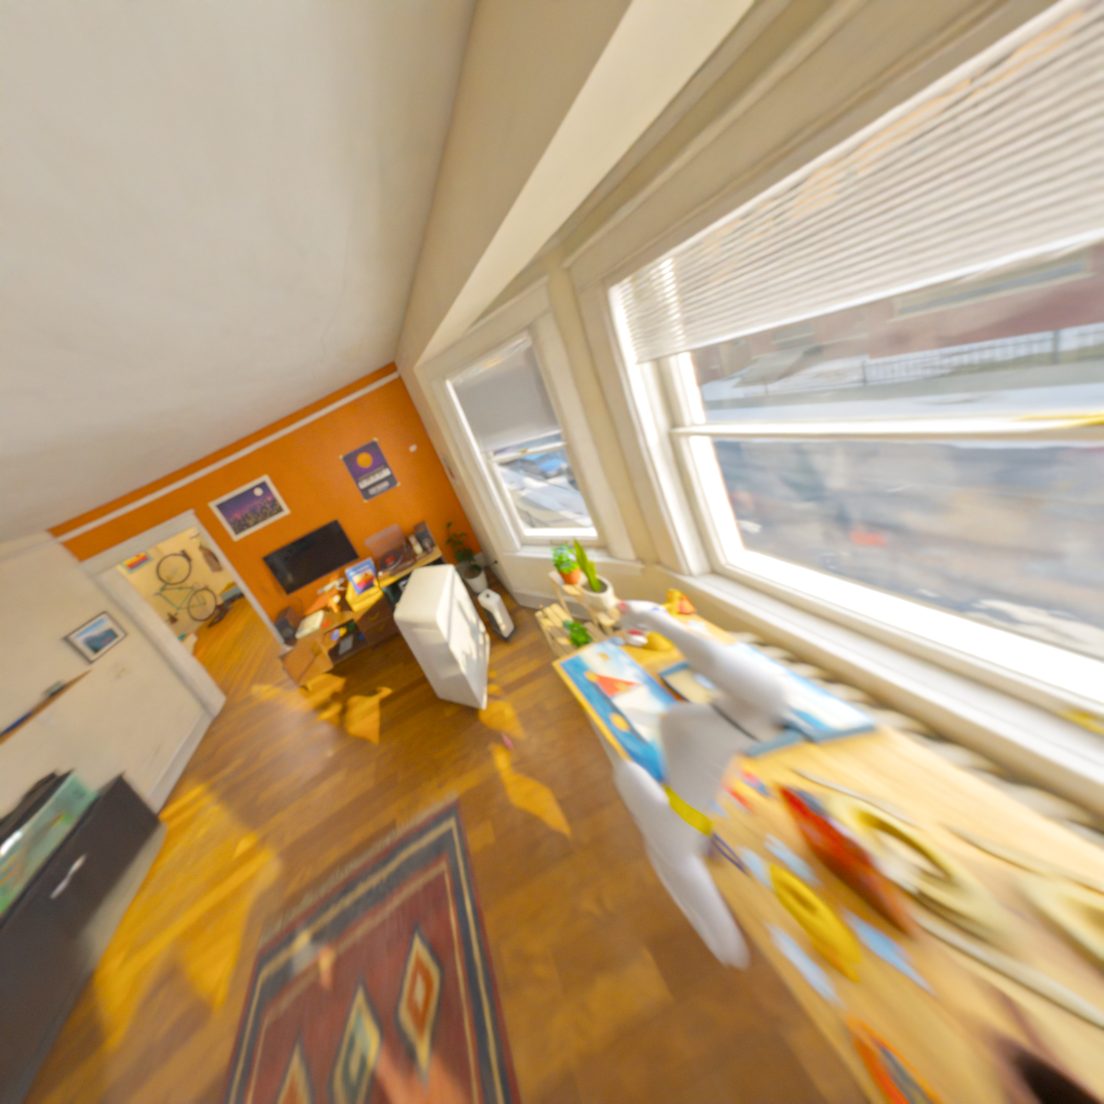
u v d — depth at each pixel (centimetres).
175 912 185.4
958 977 67.7
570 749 151.8
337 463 270.4
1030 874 73.0
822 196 70.9
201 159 44.8
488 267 75.6
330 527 274.3
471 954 123.1
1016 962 67.8
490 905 128.4
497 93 47.6
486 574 295.0
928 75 60.0
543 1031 110.1
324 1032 129.4
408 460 277.6
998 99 59.0
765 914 73.7
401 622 181.6
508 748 162.3
